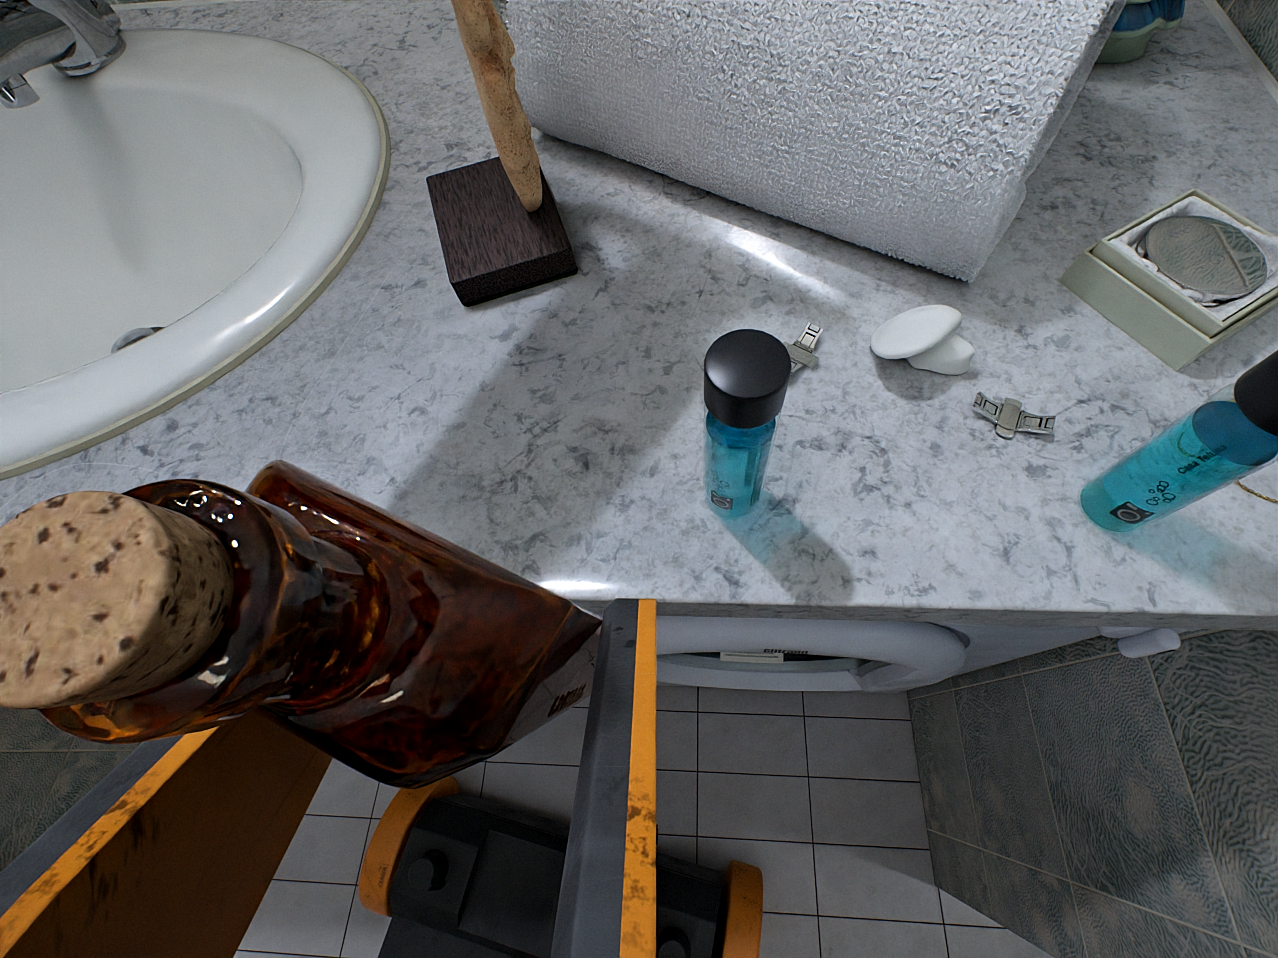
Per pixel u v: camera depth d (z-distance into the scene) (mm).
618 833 56
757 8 273
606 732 68
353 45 479
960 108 246
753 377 174
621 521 269
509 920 777
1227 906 406
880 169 275
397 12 498
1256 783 385
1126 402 277
